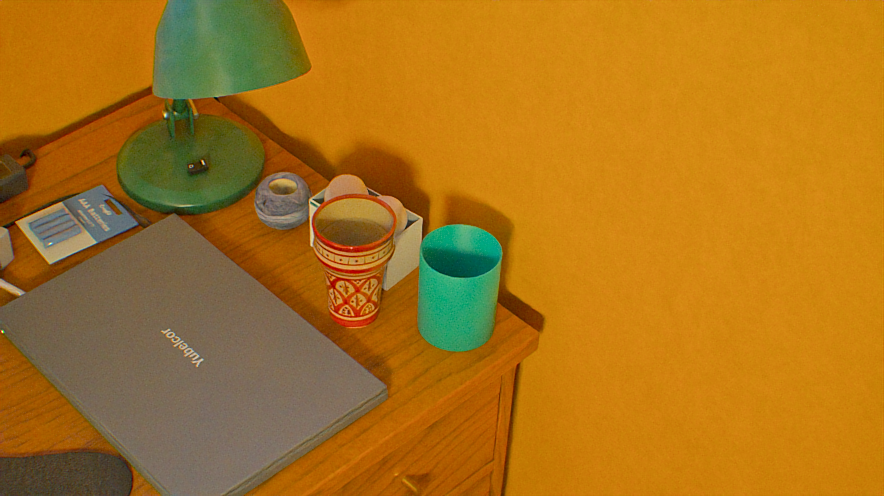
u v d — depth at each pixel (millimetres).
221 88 1219
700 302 1307
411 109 1502
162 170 1569
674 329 1351
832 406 1239
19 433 1307
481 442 1509
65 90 1676
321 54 1579
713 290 1287
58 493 1251
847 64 1060
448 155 1491
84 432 1313
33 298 1412
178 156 1587
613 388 1464
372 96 1543
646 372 1412
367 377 1355
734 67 1147
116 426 1292
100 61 1693
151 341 1376
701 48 1164
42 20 1594
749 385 1308
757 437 1332
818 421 1261
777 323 1244
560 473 1609
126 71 1733
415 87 1479
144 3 1696
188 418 1305
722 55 1150
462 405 1434
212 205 1548
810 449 1285
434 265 1428
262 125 1744
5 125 1634
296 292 1469
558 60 1300
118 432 1287
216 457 1272
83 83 1691
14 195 1559
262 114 1732
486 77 1387
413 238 1472
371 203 1403
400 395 1369
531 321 1517
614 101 1270
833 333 1199
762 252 1219
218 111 1696
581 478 1583
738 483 1384
